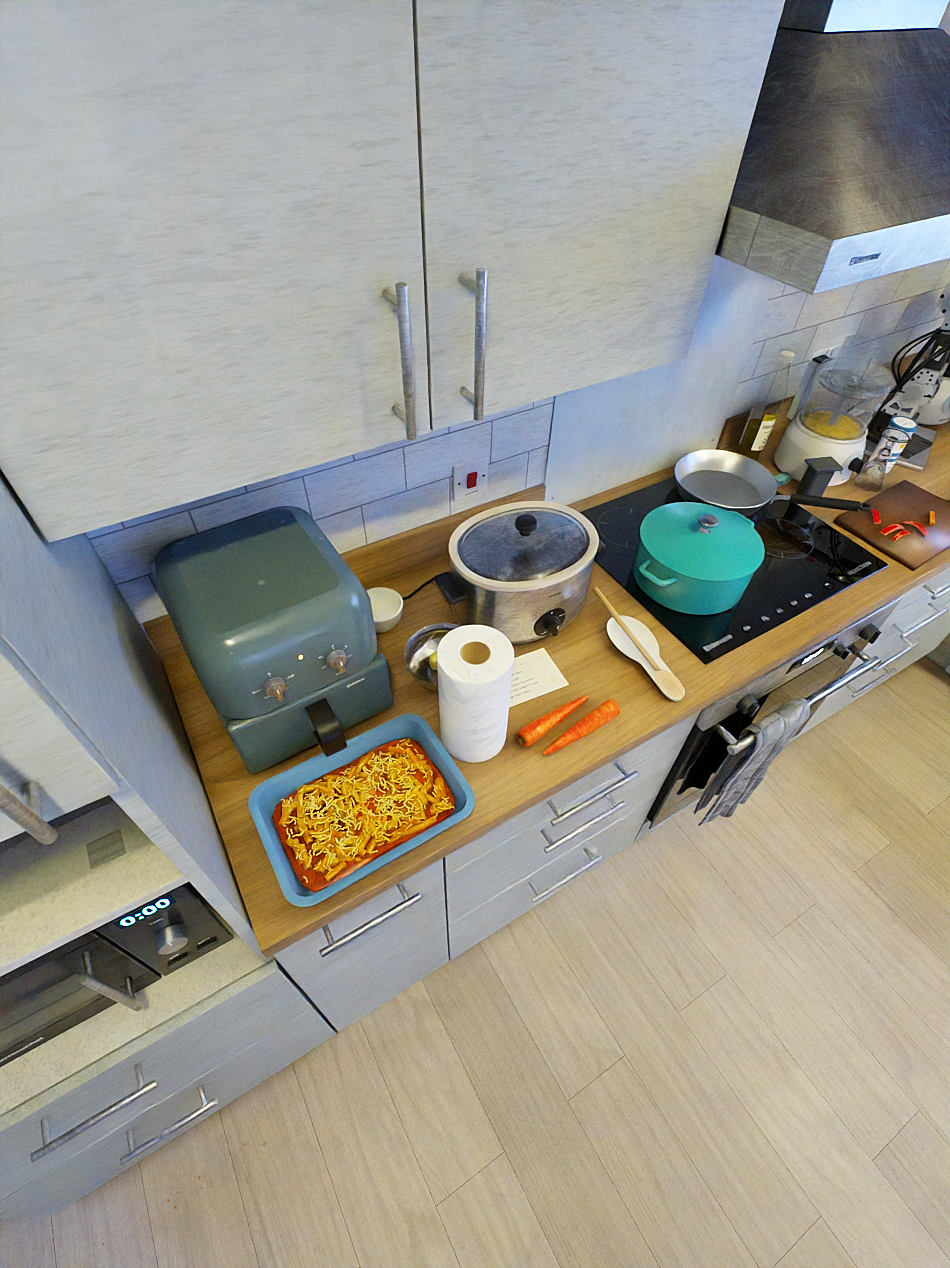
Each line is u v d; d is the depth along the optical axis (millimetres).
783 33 820
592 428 1400
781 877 1843
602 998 1621
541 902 1780
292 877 881
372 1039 1551
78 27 417
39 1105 860
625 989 1637
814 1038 1572
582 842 1451
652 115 666
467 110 571
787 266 767
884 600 1351
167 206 504
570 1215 1344
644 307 837
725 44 656
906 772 2088
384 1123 1441
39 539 622
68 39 418
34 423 555
